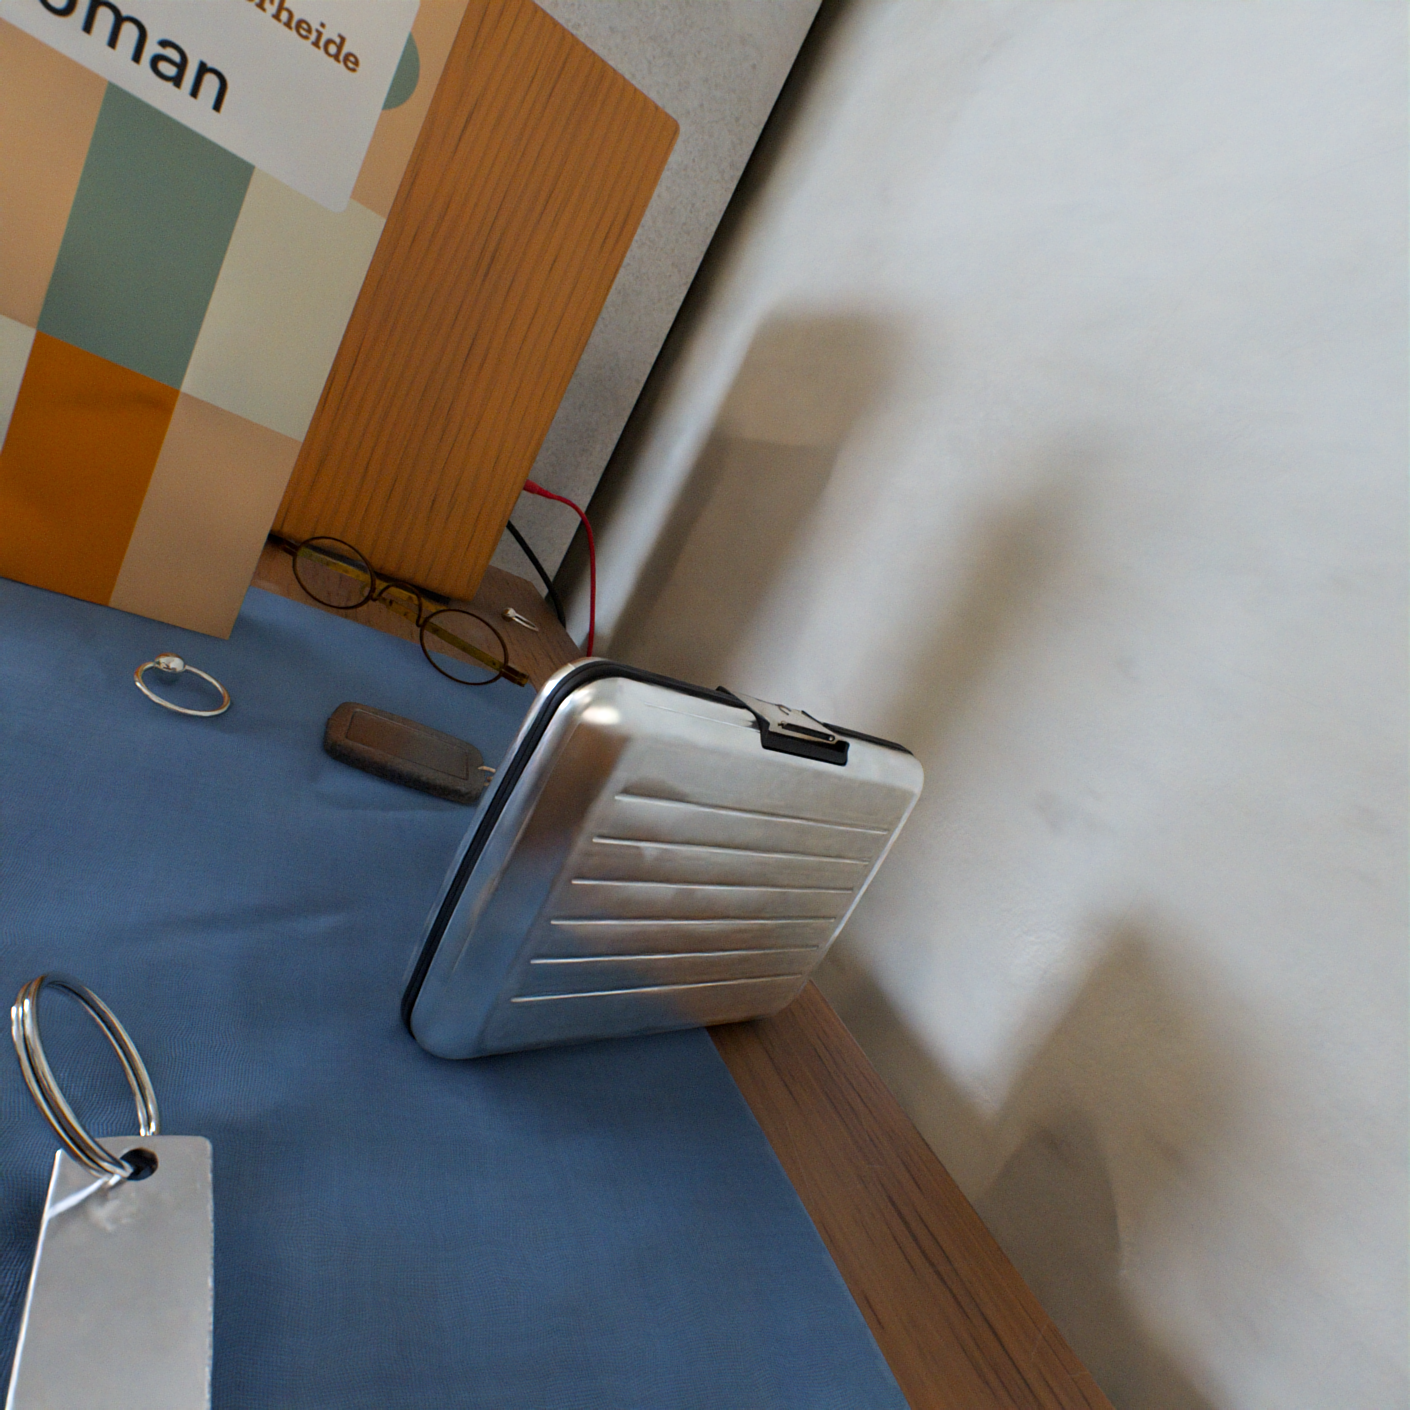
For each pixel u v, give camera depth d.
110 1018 0.116
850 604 0.377
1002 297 0.355
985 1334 0.154
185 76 0.207
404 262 0.358
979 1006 0.261
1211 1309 0.189
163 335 0.227
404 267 0.359
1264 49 0.283
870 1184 0.177
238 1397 0.092
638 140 0.377
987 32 0.429
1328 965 0.190
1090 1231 0.215
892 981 0.292
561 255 0.383
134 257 0.217
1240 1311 0.184
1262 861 0.208
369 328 0.363
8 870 0.143
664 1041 0.186
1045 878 0.256
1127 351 0.291
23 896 0.139
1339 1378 0.168
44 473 0.228
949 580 0.329
